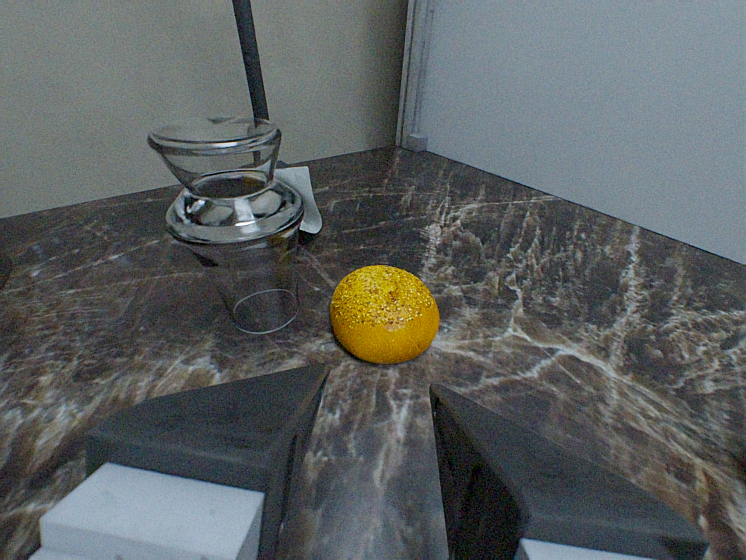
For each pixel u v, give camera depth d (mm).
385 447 138
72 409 144
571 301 226
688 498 126
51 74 364
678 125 281
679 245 304
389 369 172
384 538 112
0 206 396
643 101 294
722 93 252
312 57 547
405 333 161
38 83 361
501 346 189
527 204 368
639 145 309
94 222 287
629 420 153
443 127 493
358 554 108
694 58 257
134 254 249
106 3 361
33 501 115
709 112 262
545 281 245
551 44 335
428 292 186
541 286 239
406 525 115
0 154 372
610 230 324
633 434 147
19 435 134
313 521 115
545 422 151
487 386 166
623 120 311
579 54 319
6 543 105
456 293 228
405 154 514
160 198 335
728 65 244
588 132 339
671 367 181
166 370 164
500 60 385
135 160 464
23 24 331
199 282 224
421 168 459
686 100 270
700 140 273
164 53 419
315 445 137
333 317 179
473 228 312
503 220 330
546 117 368
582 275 254
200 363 169
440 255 268
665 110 284
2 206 397
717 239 288
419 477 129
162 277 227
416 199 364
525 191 403
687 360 186
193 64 446
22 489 118
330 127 646
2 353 167
